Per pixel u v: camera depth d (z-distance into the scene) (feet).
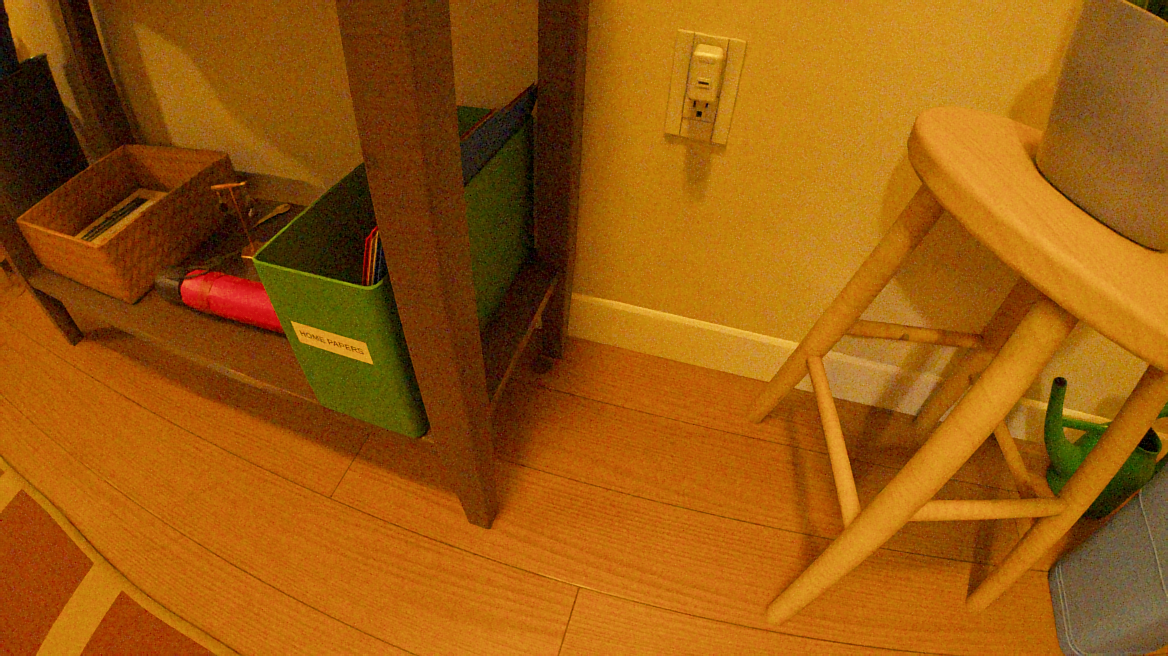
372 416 1.450
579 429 2.186
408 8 0.627
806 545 1.804
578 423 2.208
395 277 1.000
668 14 1.485
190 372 2.281
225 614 1.486
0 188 2.076
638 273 2.234
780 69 1.496
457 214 0.961
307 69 1.964
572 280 2.228
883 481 2.002
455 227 0.966
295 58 1.939
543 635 1.562
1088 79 0.687
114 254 1.674
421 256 0.939
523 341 1.799
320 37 1.844
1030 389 1.960
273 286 1.162
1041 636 1.416
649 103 1.712
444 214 0.908
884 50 1.340
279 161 2.373
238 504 1.809
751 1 1.380
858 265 1.876
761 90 1.563
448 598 1.636
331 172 2.330
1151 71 0.542
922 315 1.922
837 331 1.659
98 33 2.061
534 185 2.080
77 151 2.472
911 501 1.089
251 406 2.165
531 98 1.630
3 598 1.263
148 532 1.656
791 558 1.767
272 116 2.187
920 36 1.269
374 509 1.861
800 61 1.457
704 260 2.089
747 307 2.182
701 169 1.825
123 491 1.765
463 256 1.036
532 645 1.535
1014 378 0.847
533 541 1.812
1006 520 1.820
